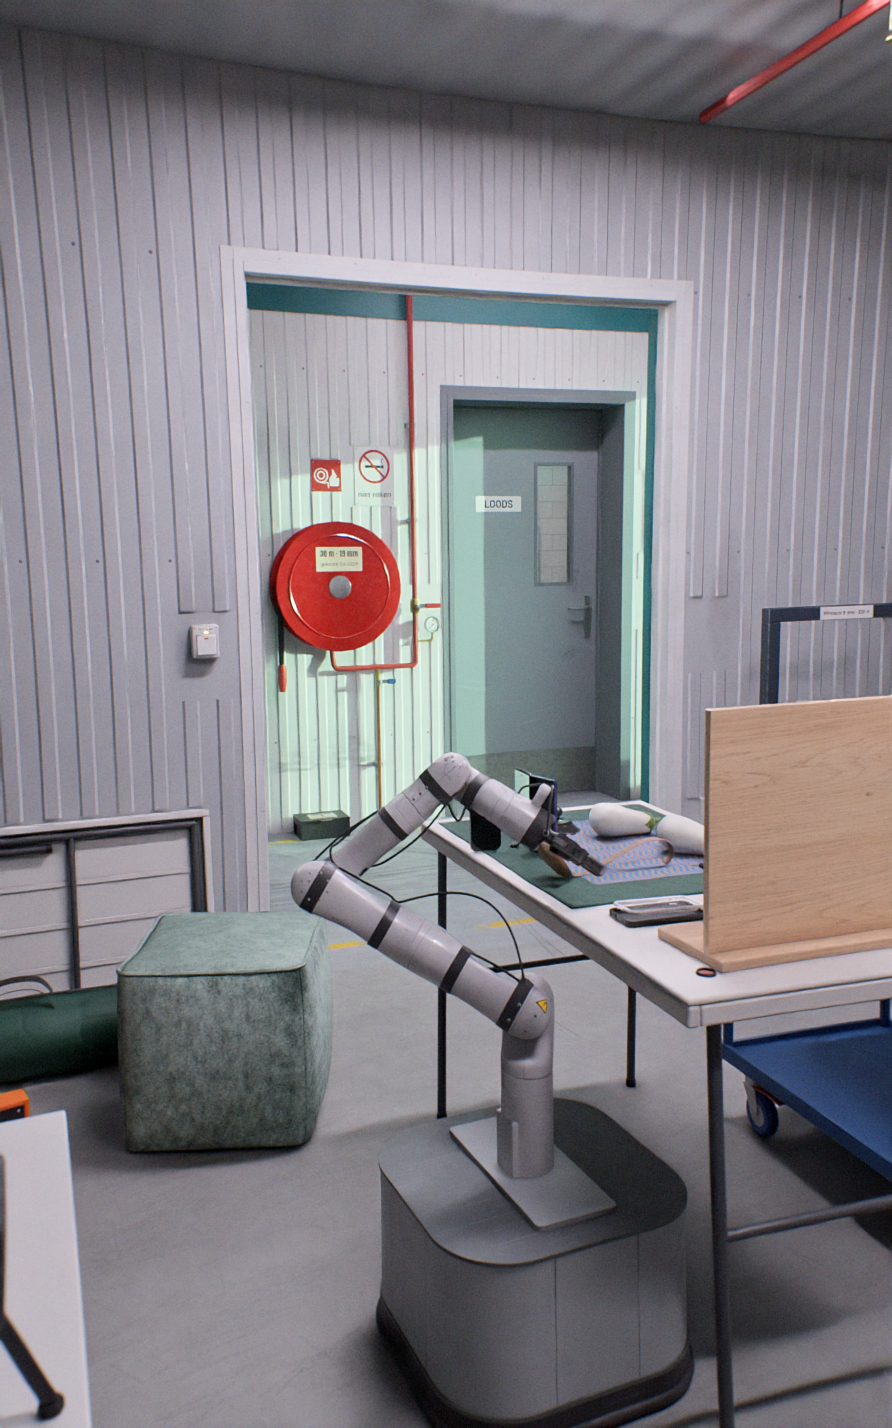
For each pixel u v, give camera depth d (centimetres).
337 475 572.6
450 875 506.3
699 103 381.3
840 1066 285.2
